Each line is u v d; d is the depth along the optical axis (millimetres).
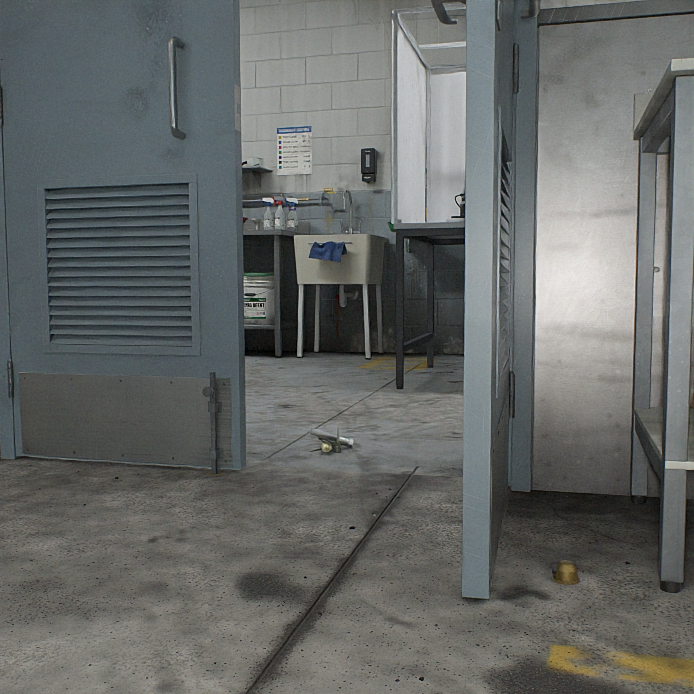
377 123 5880
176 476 2214
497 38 1310
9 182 2355
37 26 2287
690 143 1302
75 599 1357
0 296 2393
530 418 2017
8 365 2392
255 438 2744
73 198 2352
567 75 1937
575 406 1999
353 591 1388
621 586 1403
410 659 1137
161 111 2210
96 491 2058
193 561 1540
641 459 1908
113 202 2280
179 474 2236
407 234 3887
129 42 2217
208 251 2208
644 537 1669
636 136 1856
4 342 2403
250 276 5706
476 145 1262
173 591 1391
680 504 1353
